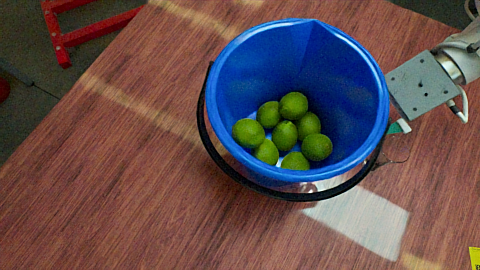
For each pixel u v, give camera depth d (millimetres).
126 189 632
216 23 789
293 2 811
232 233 597
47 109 1536
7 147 1464
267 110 620
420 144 660
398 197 619
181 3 815
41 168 651
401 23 780
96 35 1577
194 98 709
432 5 1749
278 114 619
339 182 632
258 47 482
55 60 1645
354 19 787
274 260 578
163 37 775
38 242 596
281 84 608
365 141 387
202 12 803
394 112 689
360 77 454
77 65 1631
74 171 648
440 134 667
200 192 628
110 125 686
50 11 1603
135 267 577
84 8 1777
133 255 585
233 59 457
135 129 682
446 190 622
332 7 803
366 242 588
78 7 1780
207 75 453
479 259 573
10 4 1796
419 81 482
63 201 625
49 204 623
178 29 783
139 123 687
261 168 371
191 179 638
